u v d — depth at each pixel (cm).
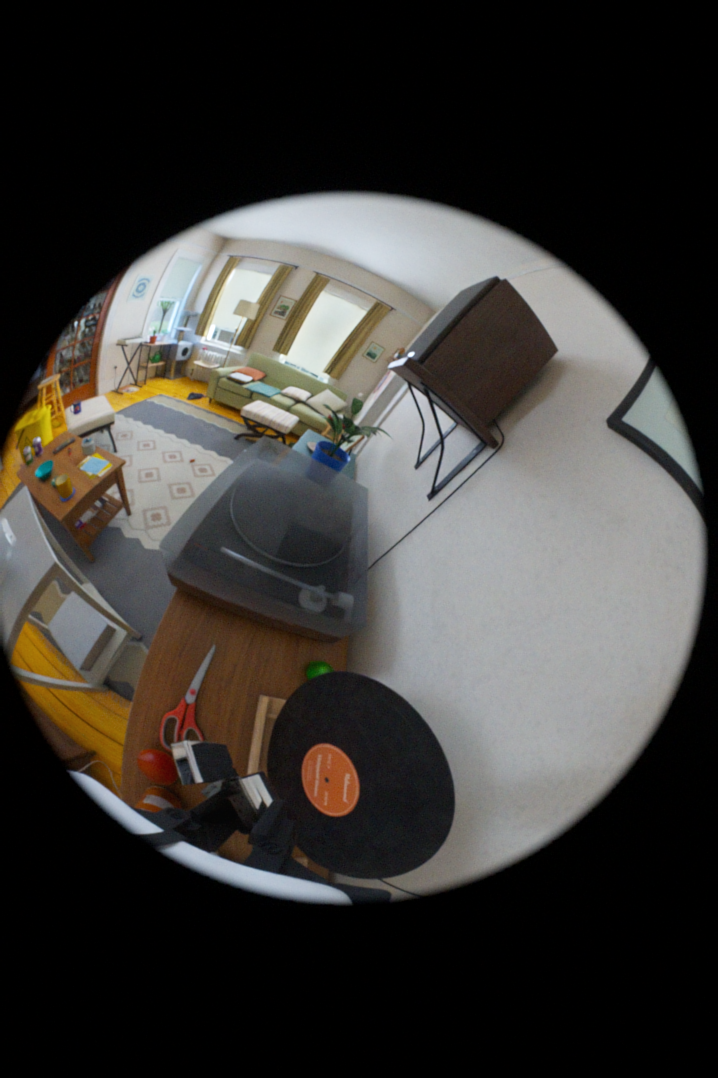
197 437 160.8
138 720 14.0
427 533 40.8
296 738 20.8
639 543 6.9
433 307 144.0
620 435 8.3
